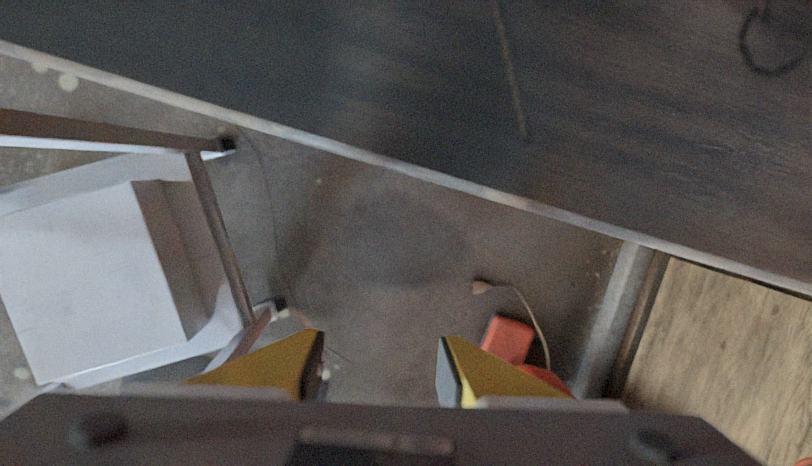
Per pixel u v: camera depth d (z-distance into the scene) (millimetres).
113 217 718
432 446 65
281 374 106
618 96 126
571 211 129
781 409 646
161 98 119
